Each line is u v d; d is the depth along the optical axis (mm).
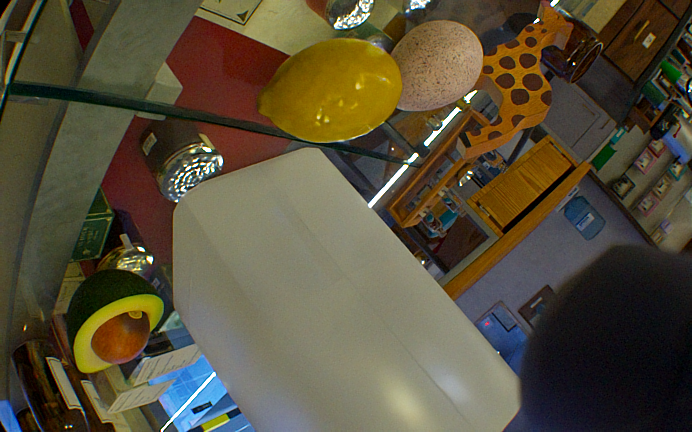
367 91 218
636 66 1413
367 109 223
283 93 217
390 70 227
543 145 1365
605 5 1457
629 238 3627
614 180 3689
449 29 266
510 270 4244
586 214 3566
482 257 1203
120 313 245
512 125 344
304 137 234
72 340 232
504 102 352
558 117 3573
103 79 179
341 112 218
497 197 1280
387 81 224
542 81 353
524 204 1270
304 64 214
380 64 222
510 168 1325
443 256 1659
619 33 1454
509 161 1670
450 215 3350
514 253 4223
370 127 236
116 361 251
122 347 244
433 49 264
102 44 164
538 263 4100
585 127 3451
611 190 3707
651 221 3493
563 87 3533
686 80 1588
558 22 372
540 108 345
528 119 351
